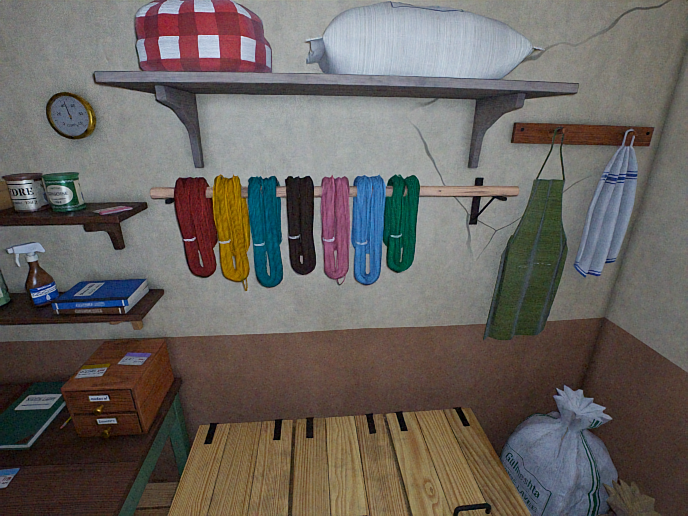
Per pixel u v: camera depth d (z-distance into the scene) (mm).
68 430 1179
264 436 1367
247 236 1122
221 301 1351
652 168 1315
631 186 1251
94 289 1183
